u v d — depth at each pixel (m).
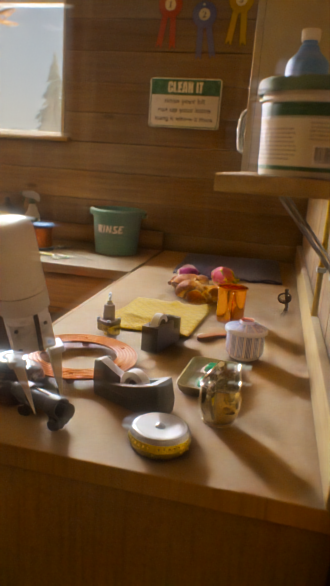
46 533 0.810
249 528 0.720
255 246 2.494
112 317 1.269
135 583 0.790
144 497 0.750
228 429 0.869
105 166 2.583
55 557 0.817
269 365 1.165
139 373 0.914
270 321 1.503
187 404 0.949
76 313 1.451
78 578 0.815
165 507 0.746
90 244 2.612
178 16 2.341
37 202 2.717
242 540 0.727
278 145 0.652
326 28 1.127
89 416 0.880
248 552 0.729
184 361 1.154
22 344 0.760
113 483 0.748
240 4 2.263
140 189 2.566
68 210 2.684
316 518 0.683
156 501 0.747
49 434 0.815
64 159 2.626
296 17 1.137
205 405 0.857
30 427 0.832
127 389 0.904
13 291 0.706
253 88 1.193
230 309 1.429
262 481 0.731
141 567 0.781
